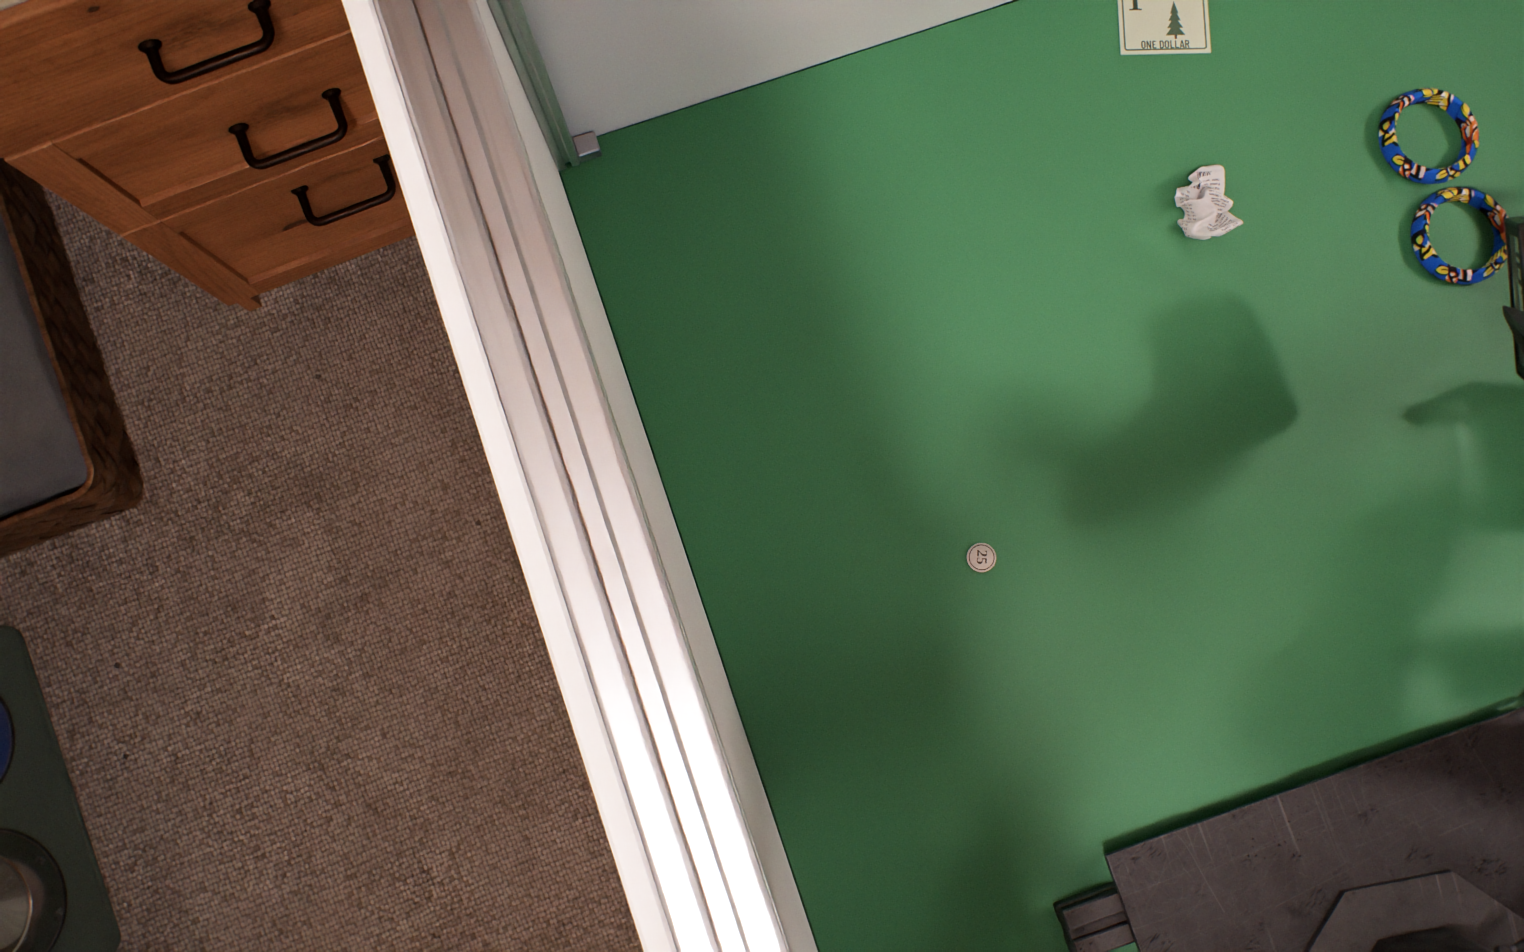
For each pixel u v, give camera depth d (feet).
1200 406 4.056
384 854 6.160
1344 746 3.933
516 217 0.991
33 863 6.041
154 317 6.468
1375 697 3.950
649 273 4.105
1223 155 4.153
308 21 4.220
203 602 6.301
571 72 3.695
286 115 4.778
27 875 5.980
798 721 3.940
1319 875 3.740
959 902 3.877
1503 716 3.794
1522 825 3.757
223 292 5.951
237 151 4.887
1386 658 3.964
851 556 3.999
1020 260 4.111
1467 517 4.016
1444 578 3.993
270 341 6.454
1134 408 4.055
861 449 4.039
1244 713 3.944
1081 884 3.884
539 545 0.962
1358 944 3.689
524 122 2.920
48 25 3.616
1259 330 4.085
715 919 0.944
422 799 6.191
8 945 6.070
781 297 4.096
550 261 0.987
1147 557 4.000
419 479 6.373
